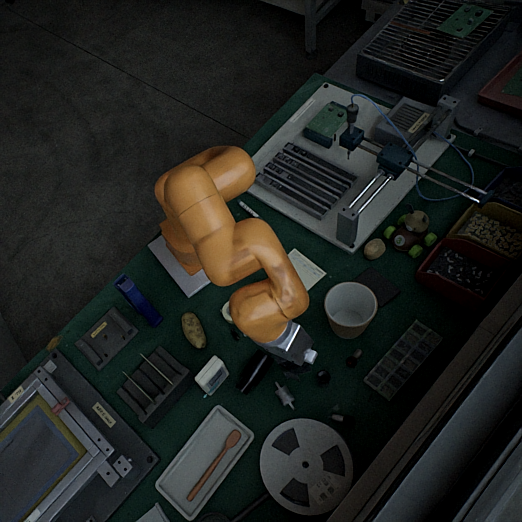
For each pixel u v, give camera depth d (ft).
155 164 8.104
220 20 9.352
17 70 10.223
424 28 4.572
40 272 7.661
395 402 3.228
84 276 7.420
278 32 8.806
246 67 8.604
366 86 4.671
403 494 1.766
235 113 8.176
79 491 3.260
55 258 7.716
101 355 3.892
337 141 4.243
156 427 3.539
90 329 4.026
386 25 4.580
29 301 7.456
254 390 3.486
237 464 3.291
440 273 3.483
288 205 4.070
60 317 7.187
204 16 9.524
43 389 3.623
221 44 9.037
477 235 3.543
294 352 2.675
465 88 4.381
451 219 3.712
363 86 4.680
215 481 3.268
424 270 3.551
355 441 3.180
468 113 4.256
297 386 3.427
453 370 2.924
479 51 4.313
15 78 10.115
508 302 3.025
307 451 3.111
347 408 3.283
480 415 1.821
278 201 4.113
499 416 1.806
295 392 3.411
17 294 7.573
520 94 4.192
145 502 3.326
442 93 4.256
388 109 4.264
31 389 3.648
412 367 3.272
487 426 1.800
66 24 10.542
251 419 3.401
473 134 4.131
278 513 3.101
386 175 3.610
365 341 3.454
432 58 4.267
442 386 2.899
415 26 4.796
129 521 3.296
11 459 3.506
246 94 8.310
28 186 8.593
